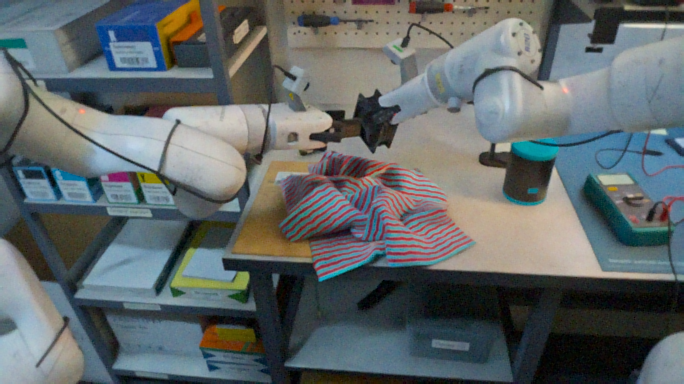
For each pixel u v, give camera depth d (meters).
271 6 1.163
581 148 1.057
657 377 0.484
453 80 0.632
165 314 1.448
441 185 0.962
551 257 0.782
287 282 1.660
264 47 1.188
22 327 0.519
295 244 0.825
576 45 1.136
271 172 1.015
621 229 0.798
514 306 1.678
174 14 0.939
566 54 1.152
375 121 0.736
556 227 0.844
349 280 1.305
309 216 0.818
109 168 0.556
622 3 0.861
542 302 0.881
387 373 1.067
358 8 1.124
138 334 1.522
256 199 0.937
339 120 0.833
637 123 0.454
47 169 1.096
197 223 1.610
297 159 1.062
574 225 0.846
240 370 1.493
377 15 1.129
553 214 0.874
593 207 0.883
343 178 0.861
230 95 0.924
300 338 1.153
